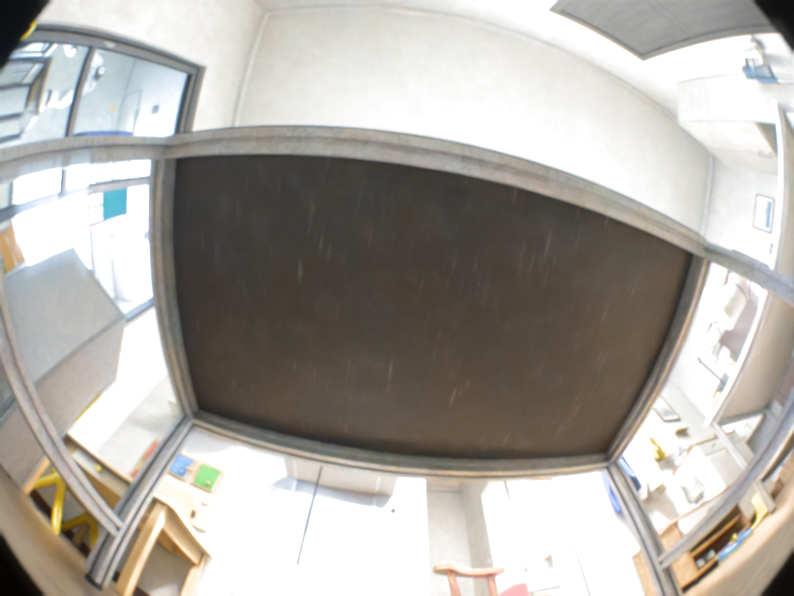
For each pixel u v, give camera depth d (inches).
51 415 17.59
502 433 29.83
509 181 19.45
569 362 26.68
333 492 57.54
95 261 88.46
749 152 38.09
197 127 67.58
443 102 85.63
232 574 32.24
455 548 112.15
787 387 34.78
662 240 22.05
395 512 54.93
